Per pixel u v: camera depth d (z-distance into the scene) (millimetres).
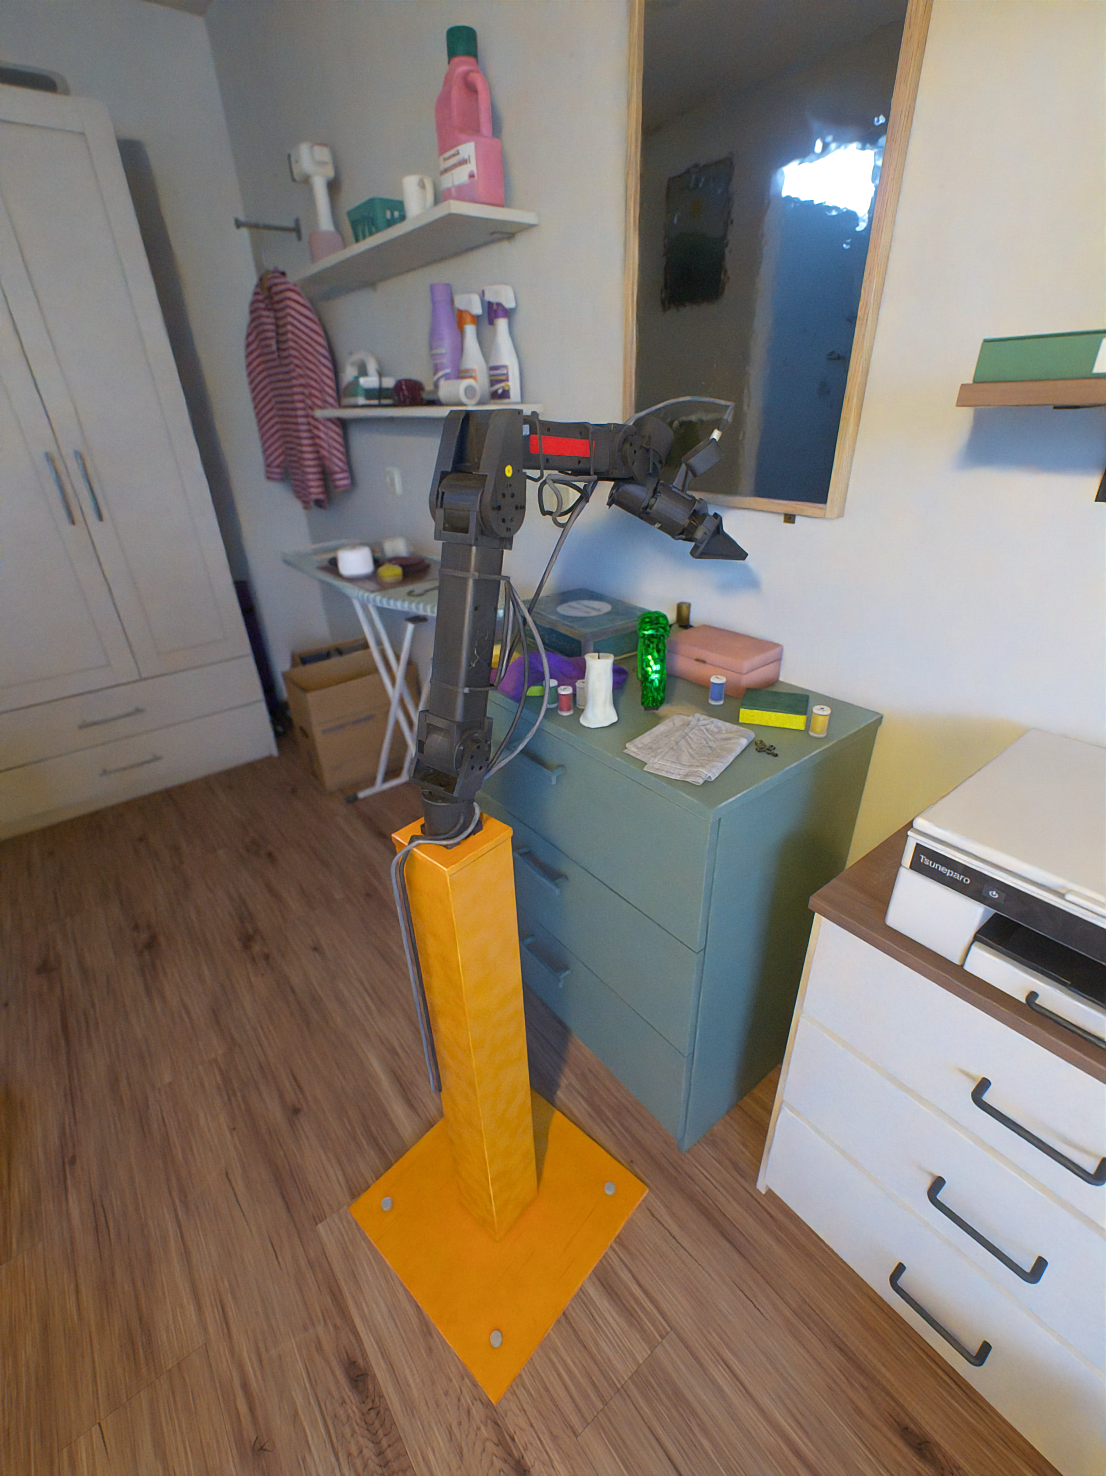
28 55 2000
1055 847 647
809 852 1078
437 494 665
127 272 1864
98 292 1847
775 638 1187
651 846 965
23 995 1618
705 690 1159
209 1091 1373
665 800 906
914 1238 876
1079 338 550
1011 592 871
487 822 789
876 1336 983
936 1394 925
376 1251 1104
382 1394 945
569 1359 972
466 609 667
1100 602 800
